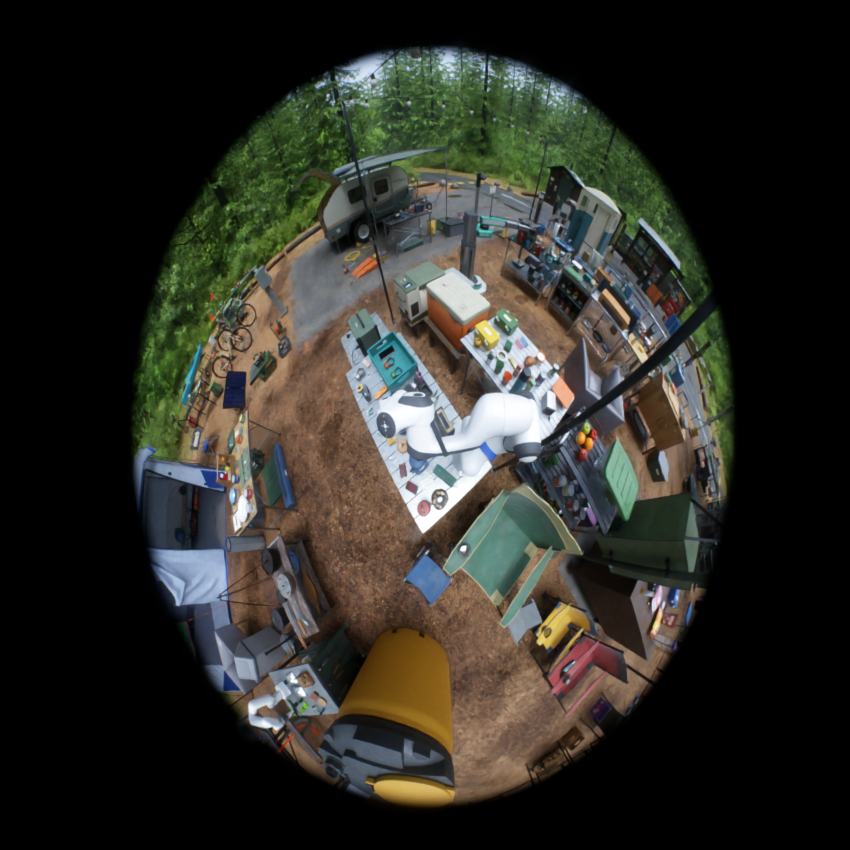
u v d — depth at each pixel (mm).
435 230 3603
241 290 4190
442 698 669
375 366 1333
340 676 778
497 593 1126
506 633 1262
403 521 1698
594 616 1110
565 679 570
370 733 285
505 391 1262
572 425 606
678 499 305
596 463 886
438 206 4477
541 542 1117
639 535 495
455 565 1034
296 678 508
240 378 2360
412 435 507
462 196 5100
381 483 1818
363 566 1558
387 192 2951
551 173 4547
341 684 718
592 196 1622
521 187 6676
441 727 430
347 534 1659
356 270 3058
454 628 1333
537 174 7421
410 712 480
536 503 974
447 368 2193
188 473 986
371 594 1464
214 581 977
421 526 1040
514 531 1278
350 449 1940
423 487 1109
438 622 1363
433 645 1201
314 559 1558
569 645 816
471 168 7738
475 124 4590
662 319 3133
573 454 919
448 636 1305
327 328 2591
